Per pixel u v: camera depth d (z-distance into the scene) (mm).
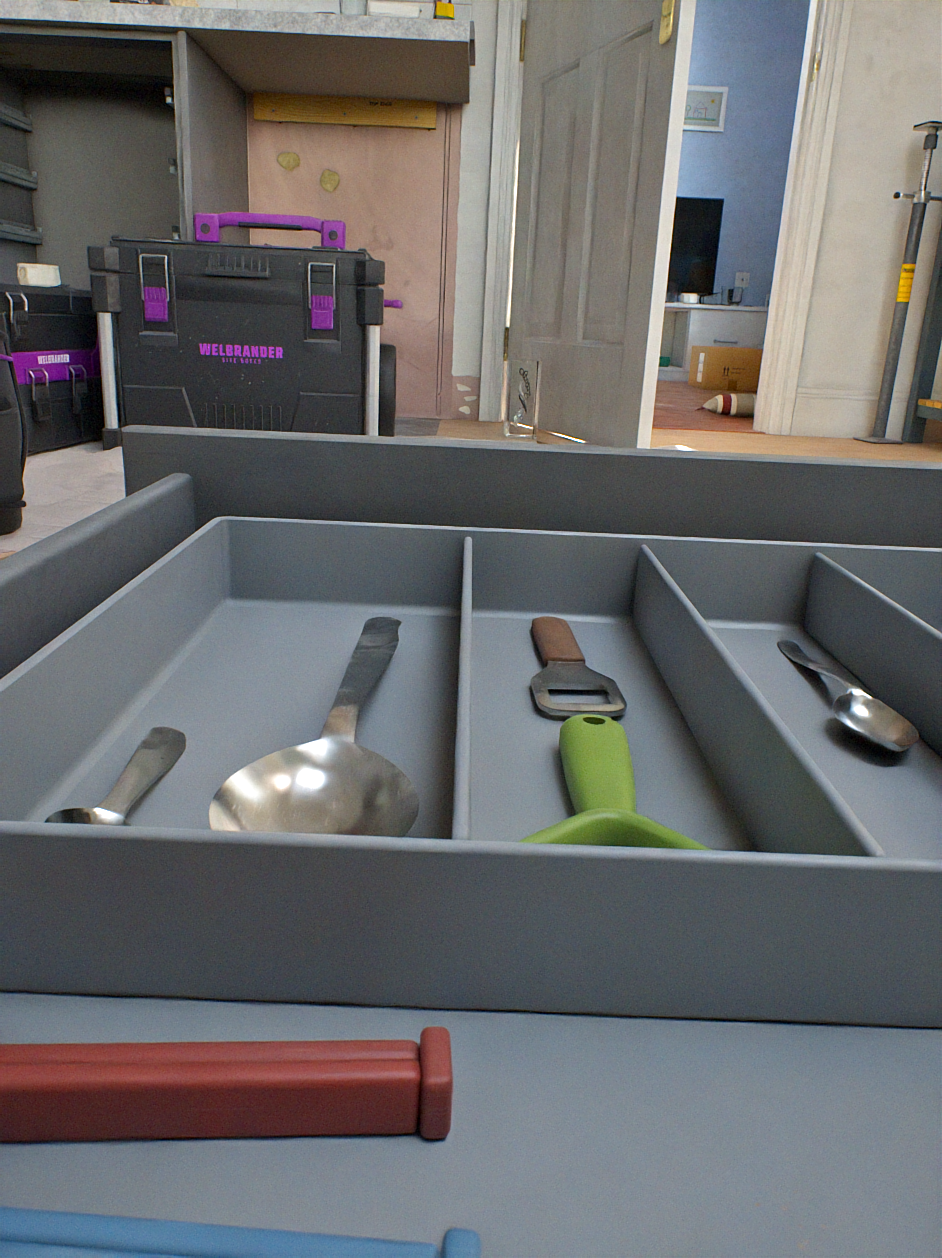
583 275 2368
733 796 302
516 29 2569
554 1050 200
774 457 496
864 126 2650
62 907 201
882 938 203
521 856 197
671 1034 206
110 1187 164
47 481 1558
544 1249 157
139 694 365
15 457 1127
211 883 199
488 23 2576
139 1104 170
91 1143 172
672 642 398
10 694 261
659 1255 156
